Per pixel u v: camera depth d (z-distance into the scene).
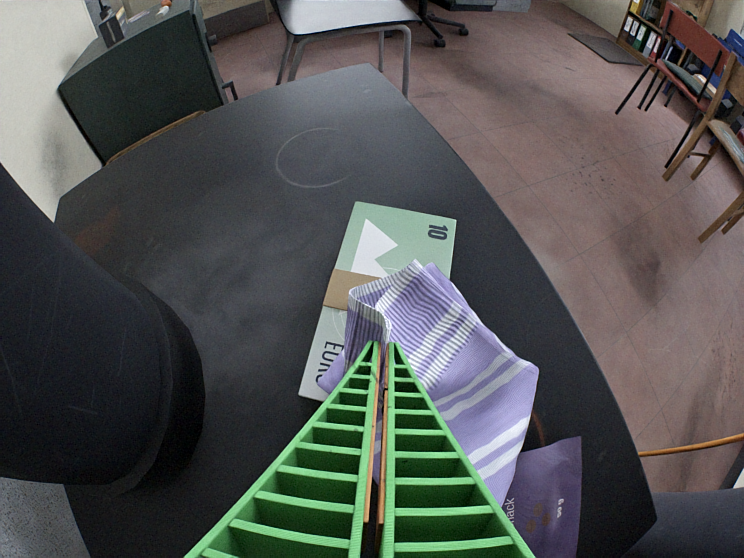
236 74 1.457
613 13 1.980
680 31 0.656
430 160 0.248
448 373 0.148
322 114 0.276
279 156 0.253
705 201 1.115
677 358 0.779
